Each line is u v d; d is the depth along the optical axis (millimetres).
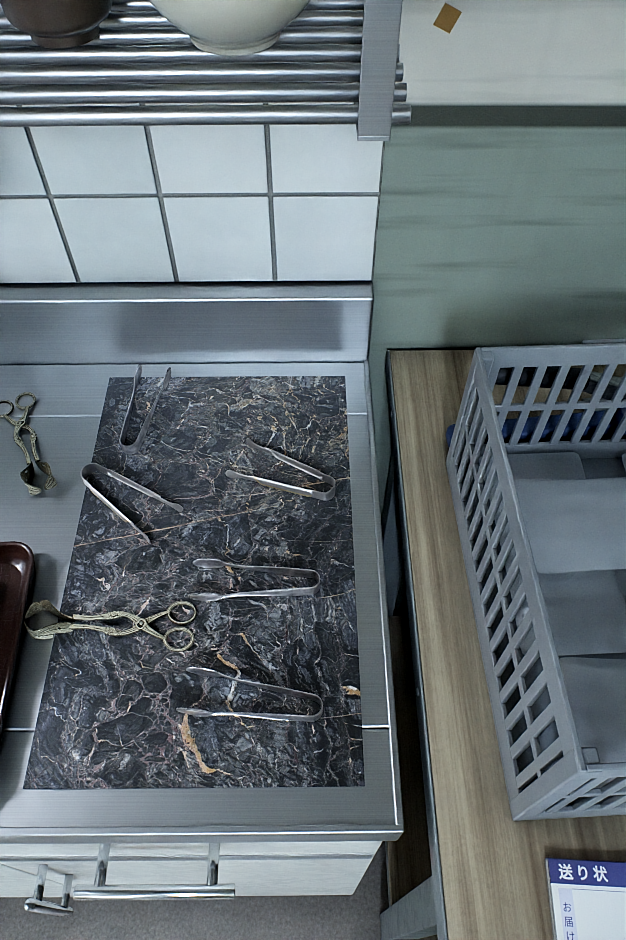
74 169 611
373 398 874
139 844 624
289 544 643
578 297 744
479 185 636
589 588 615
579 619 598
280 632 594
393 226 671
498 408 626
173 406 739
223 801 519
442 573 628
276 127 583
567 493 672
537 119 586
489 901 482
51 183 622
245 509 665
